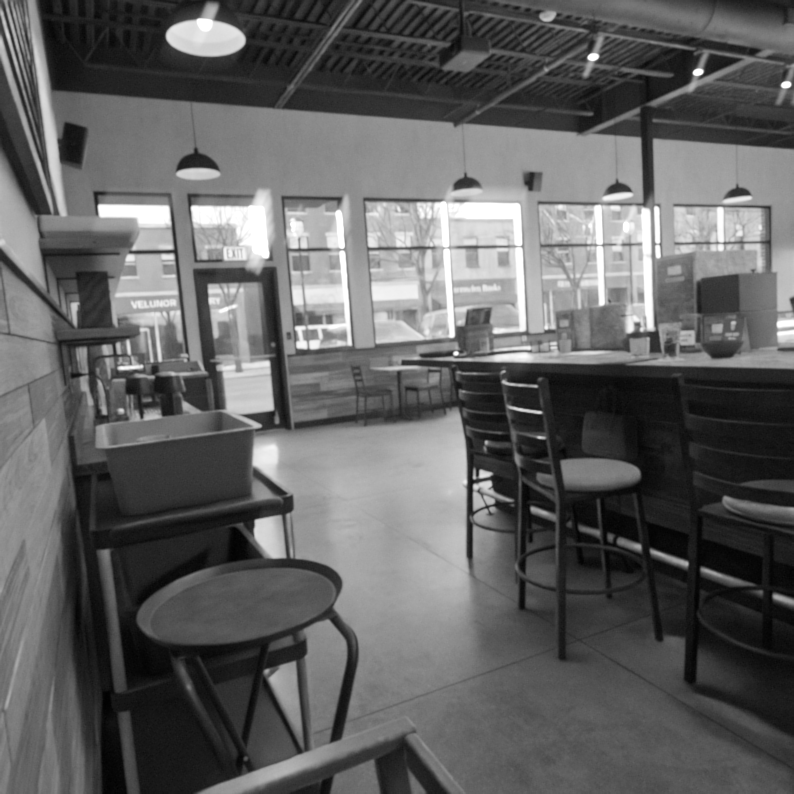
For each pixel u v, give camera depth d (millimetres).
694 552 2110
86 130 4943
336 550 3749
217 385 8419
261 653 1360
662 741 1883
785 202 12950
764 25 6226
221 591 1184
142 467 1504
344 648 2578
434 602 2943
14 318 1080
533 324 10433
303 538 4018
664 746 1861
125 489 1497
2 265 1012
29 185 1629
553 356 3393
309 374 8825
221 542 2008
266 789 793
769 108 11838
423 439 7233
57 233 2136
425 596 3016
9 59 1278
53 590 1184
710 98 10926
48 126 3102
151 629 1048
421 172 9385
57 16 6716
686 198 11747
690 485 2092
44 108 2866
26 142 1301
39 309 1614
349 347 9035
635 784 1720
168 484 1538
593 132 10444
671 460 2779
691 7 5780
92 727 1685
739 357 2467
